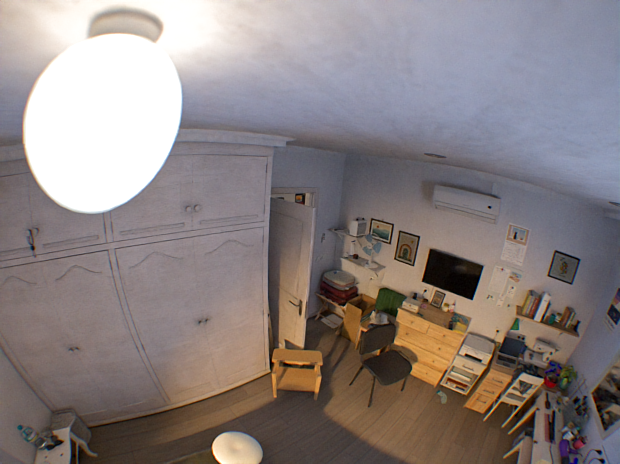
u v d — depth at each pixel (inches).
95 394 39.01
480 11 4.71
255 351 91.39
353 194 136.46
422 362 94.15
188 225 61.83
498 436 47.12
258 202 76.97
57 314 31.93
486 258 85.98
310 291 144.02
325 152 121.37
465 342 82.16
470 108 18.26
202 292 69.35
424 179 104.69
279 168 107.92
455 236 96.77
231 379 84.98
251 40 11.60
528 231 69.33
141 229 51.52
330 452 58.49
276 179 108.39
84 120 4.61
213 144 60.91
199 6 6.58
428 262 104.74
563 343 50.86
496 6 3.89
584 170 17.10
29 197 23.39
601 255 39.24
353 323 126.77
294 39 11.72
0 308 16.49
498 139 25.55
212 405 73.57
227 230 71.41
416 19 7.37
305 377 91.63
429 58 11.34
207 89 21.74
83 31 4.35
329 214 139.68
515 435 43.19
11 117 7.54
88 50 3.75
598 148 9.21
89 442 28.00
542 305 57.60
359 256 138.76
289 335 103.28
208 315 72.39
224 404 75.92
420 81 15.82
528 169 38.17
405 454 53.88
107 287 45.61
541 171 33.71
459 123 25.06
